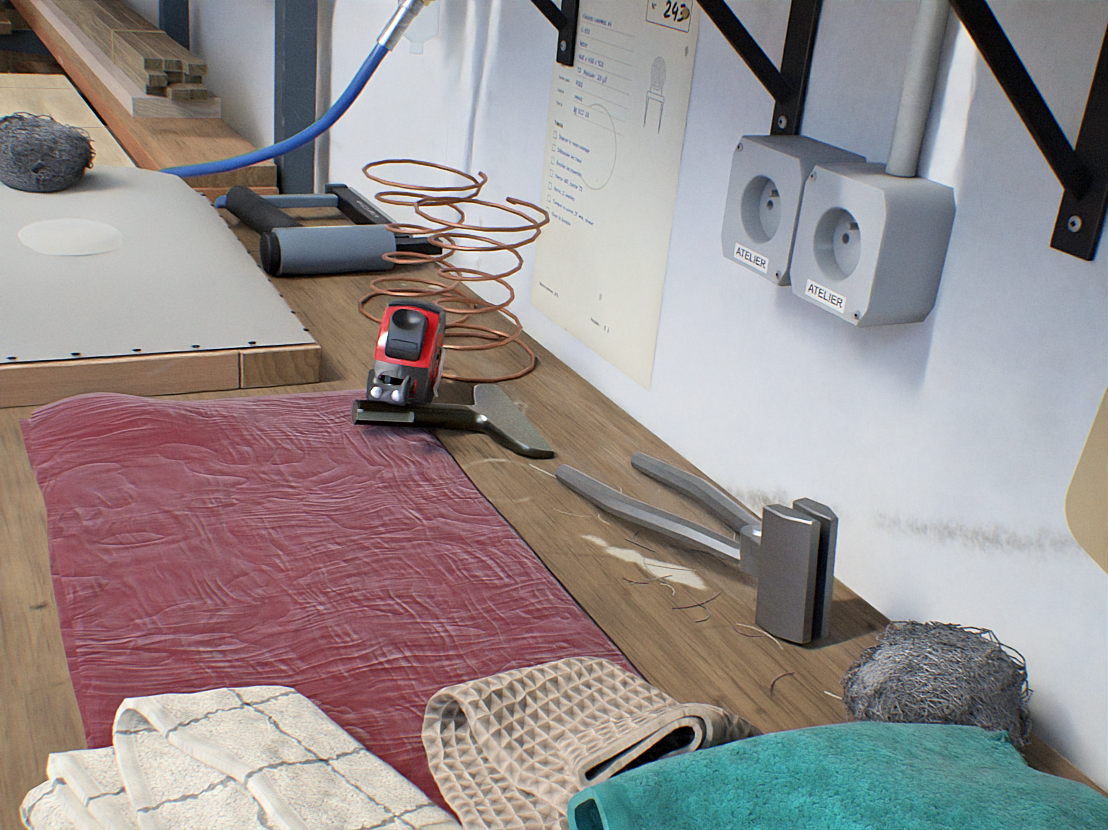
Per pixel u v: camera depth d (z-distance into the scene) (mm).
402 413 852
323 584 674
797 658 660
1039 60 604
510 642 641
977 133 643
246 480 773
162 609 636
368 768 512
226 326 900
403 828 476
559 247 1060
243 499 751
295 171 1560
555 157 1050
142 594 647
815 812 457
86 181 1069
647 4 902
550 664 573
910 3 675
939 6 637
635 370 970
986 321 650
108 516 716
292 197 1315
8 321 839
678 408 922
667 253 912
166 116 1730
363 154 1475
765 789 465
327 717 540
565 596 690
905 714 563
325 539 718
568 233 1044
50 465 765
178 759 487
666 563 739
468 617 658
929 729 520
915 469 708
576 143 1016
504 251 1159
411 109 1327
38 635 610
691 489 791
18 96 1929
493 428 865
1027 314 626
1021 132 618
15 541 686
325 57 1563
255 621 635
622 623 674
